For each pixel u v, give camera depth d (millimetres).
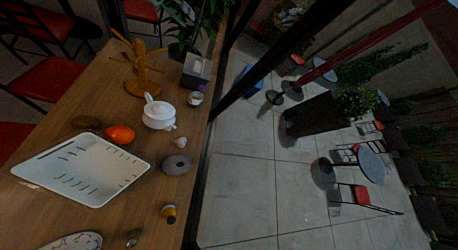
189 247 1043
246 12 1723
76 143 478
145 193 570
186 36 1429
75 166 497
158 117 535
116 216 507
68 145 456
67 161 492
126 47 762
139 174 523
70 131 534
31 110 1224
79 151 516
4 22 1008
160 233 546
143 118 587
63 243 428
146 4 1681
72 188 447
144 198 563
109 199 434
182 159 640
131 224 518
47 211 441
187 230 1150
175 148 688
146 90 708
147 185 582
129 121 638
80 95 589
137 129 641
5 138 629
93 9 1826
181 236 573
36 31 1077
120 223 505
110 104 628
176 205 604
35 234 415
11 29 647
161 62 829
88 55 1596
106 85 649
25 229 411
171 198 605
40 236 418
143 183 579
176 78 837
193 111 808
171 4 1243
